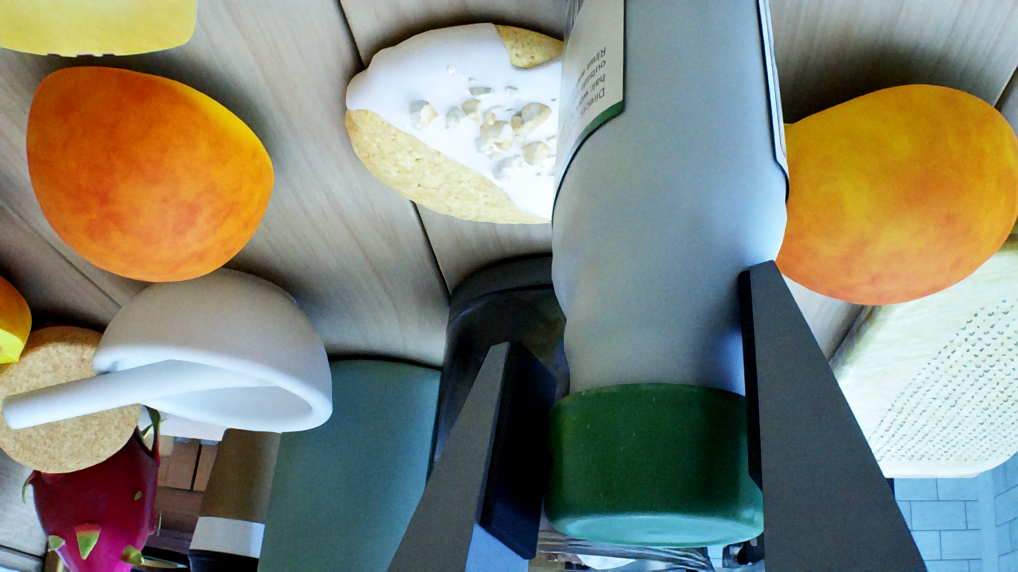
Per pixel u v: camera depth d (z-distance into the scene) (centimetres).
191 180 20.4
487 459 11.6
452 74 18.8
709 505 10.1
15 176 26.9
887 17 17.1
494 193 23.1
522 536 11.4
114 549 44.7
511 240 28.1
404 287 32.3
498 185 22.5
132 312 29.8
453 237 28.3
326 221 28.1
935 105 17.0
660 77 11.7
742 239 11.1
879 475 8.1
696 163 11.0
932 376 33.4
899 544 7.4
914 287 18.8
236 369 28.9
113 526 44.8
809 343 9.7
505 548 11.3
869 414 38.1
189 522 152.6
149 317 29.2
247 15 19.1
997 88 18.5
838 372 33.3
